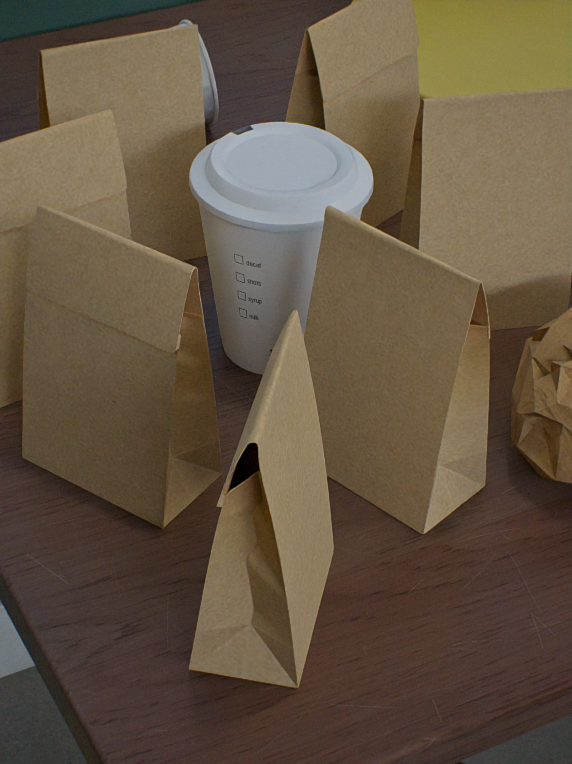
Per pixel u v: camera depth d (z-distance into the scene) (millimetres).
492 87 1173
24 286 882
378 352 818
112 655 774
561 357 850
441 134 906
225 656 765
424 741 742
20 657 1725
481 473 863
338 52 972
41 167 862
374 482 851
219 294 915
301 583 756
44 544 828
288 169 881
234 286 897
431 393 804
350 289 818
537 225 944
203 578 814
